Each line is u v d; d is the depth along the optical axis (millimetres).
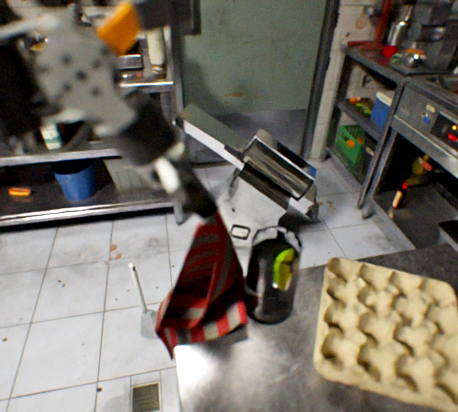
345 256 1841
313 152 2640
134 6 221
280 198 1604
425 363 417
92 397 1233
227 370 457
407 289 537
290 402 426
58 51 212
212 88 2174
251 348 484
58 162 1823
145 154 280
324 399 430
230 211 1684
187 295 543
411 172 2237
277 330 508
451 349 451
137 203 1848
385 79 2347
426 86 1417
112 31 231
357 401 429
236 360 469
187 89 2141
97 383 1275
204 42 1976
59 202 1837
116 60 229
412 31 1542
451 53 1567
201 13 1869
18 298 1565
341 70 2146
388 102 1853
